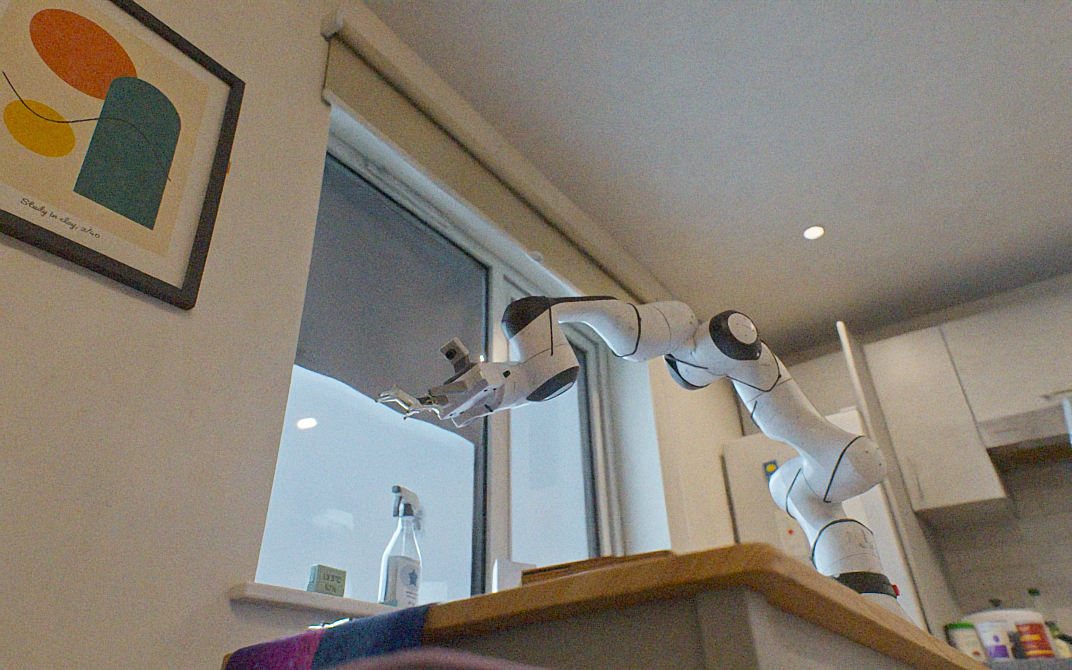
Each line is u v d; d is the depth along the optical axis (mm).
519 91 2394
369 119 1935
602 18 2188
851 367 3121
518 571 1891
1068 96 2548
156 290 1287
